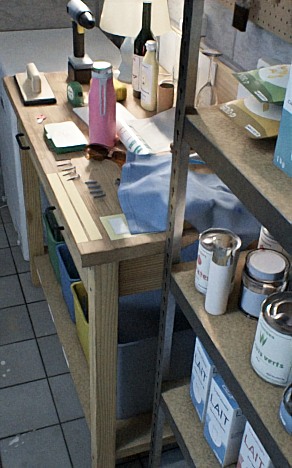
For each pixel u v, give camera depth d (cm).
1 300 234.5
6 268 251.3
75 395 197.2
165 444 171.6
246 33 155.9
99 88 145.3
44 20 253.0
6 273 248.5
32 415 189.8
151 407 171.5
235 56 163.5
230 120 96.1
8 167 251.3
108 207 131.9
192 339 159.0
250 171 81.9
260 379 94.9
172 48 198.6
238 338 102.4
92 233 123.1
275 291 102.4
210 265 102.8
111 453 162.0
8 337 217.9
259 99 84.3
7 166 254.8
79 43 190.8
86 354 186.2
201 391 127.0
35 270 237.4
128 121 161.3
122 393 162.7
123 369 156.5
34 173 212.6
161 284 134.1
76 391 198.6
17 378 202.1
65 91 187.6
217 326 104.6
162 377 138.8
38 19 251.9
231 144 88.7
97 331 133.2
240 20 142.8
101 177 142.9
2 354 210.9
